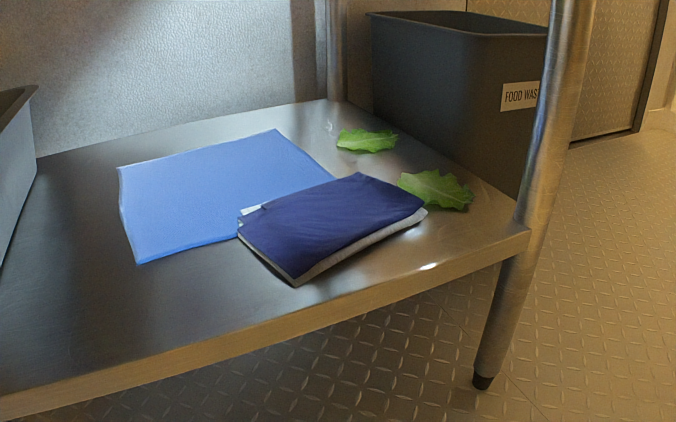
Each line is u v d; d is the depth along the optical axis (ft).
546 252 2.868
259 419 1.860
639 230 3.058
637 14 4.058
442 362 2.116
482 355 1.822
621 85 4.528
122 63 2.247
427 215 1.498
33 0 1.853
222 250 1.349
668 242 2.900
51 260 1.310
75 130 2.305
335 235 1.331
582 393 1.870
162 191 1.696
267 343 1.124
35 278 1.227
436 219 1.474
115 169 1.915
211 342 1.038
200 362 1.056
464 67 1.928
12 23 1.857
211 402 1.935
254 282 1.215
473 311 2.419
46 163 2.039
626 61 4.359
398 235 1.398
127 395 1.946
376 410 1.893
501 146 2.229
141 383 1.007
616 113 4.748
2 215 1.330
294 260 1.260
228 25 2.405
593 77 4.217
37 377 0.899
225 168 1.860
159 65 2.349
